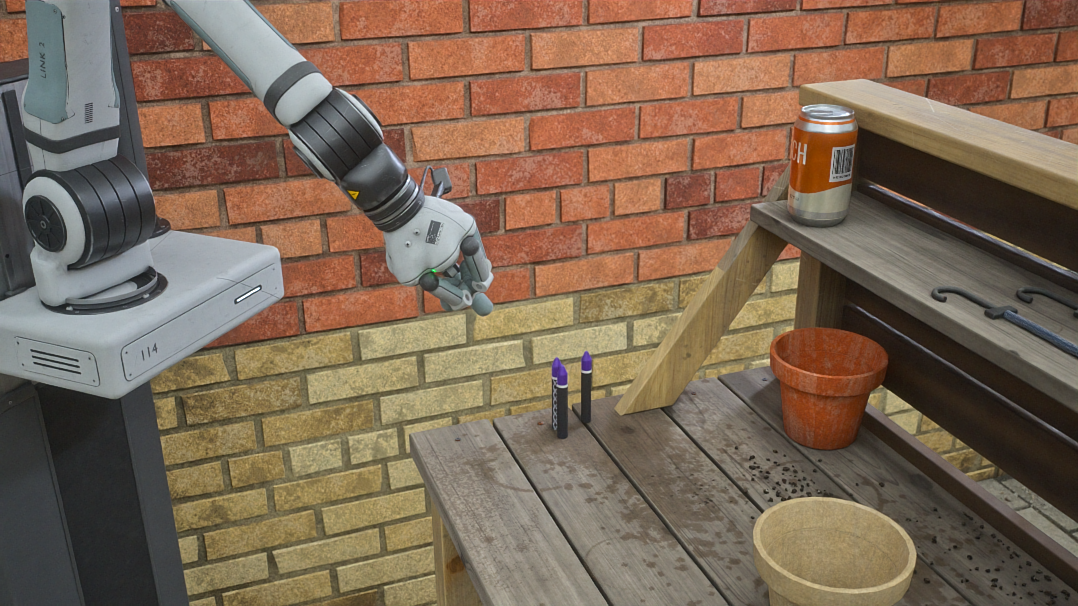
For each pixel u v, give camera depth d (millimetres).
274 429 1998
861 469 1157
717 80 2057
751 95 2102
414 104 1861
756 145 2143
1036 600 956
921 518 1073
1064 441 1017
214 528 2035
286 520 2079
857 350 1226
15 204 1276
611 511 1088
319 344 1965
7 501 1324
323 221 1888
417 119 1874
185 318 1273
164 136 1731
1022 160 942
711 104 2071
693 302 1262
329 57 1779
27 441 1339
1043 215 995
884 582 887
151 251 1413
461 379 2107
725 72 2056
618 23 1947
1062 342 859
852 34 2126
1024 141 1001
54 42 1121
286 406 1989
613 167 2046
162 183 1760
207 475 1985
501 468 1164
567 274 2099
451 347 2072
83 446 1428
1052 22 2293
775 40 2069
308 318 1940
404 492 2156
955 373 1148
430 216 1042
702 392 1322
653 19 1969
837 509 918
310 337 1959
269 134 1791
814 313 1312
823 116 1092
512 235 2024
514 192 1999
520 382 2154
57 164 1183
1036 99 2367
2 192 1257
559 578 989
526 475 1162
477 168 1947
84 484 1440
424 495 2178
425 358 2054
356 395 2031
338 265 1921
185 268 1356
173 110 1722
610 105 2003
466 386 2113
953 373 1149
